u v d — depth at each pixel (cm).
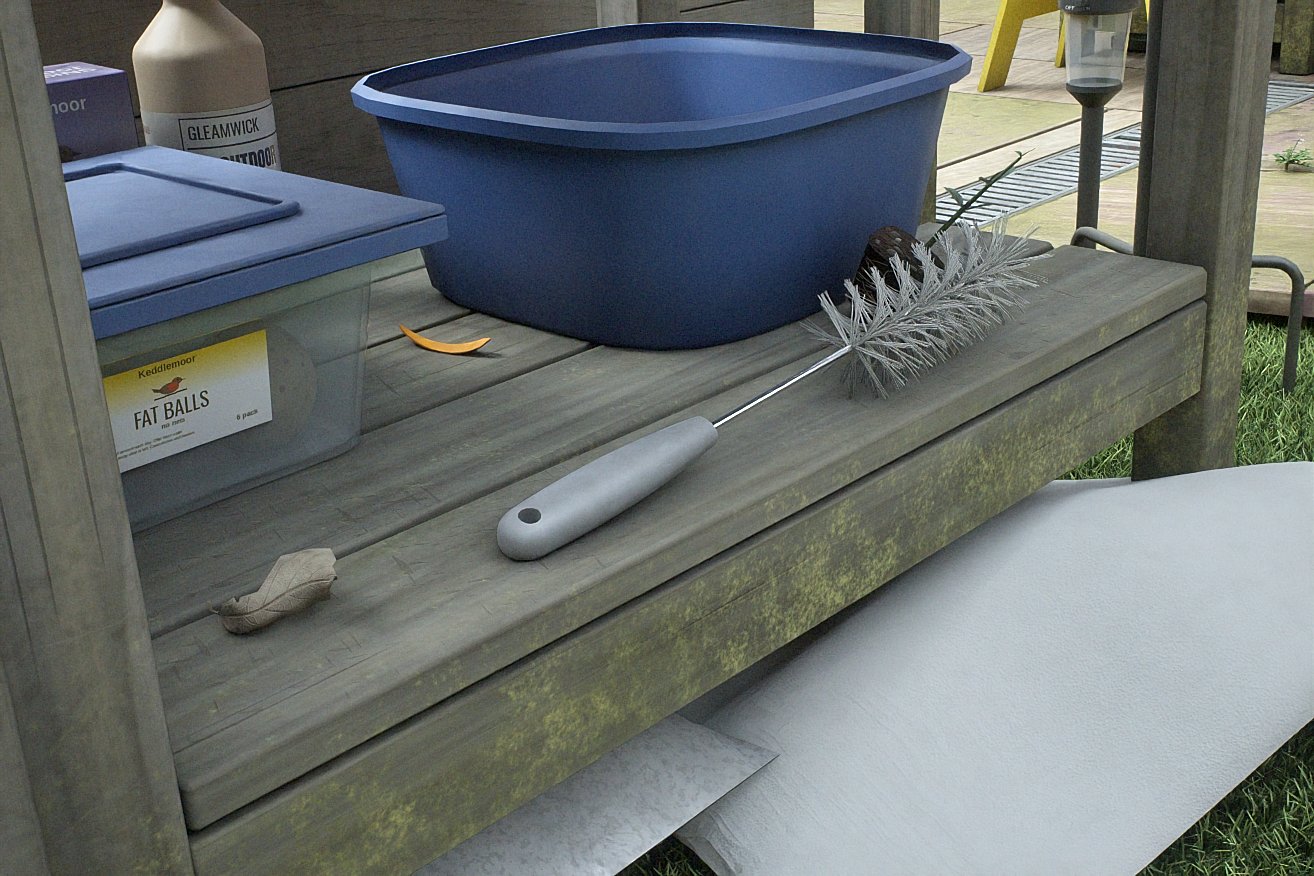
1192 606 79.2
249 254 62.1
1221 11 86.0
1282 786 81.4
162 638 56.2
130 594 44.3
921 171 88.4
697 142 74.0
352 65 114.6
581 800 69.6
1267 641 78.3
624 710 61.7
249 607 55.3
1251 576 80.2
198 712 51.5
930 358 73.6
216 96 85.9
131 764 45.6
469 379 79.1
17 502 41.3
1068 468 83.7
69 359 41.5
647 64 103.9
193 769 48.5
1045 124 222.9
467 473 68.3
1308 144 199.7
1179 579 80.0
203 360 63.3
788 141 77.8
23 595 42.0
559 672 58.5
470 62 97.1
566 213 79.3
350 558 61.3
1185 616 79.0
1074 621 80.0
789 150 78.2
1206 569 80.3
